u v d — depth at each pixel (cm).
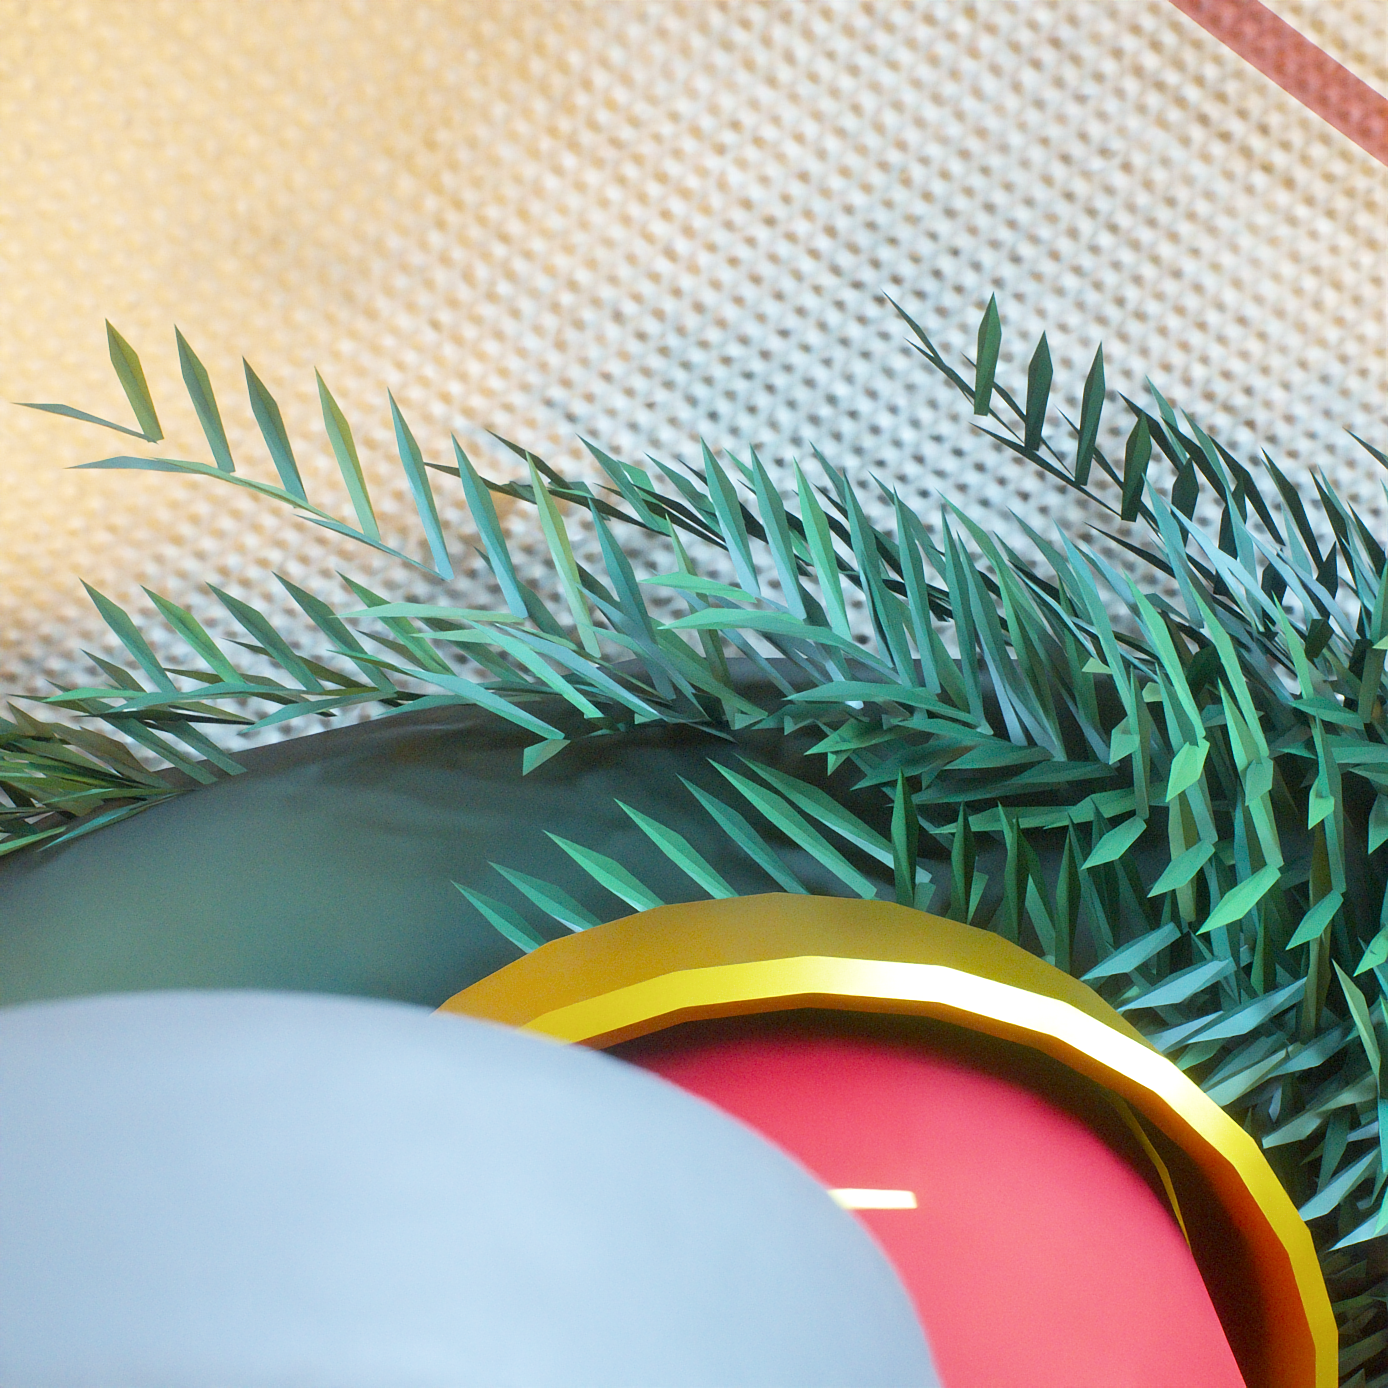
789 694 22.8
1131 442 23.4
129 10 24.3
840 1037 19.7
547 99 24.8
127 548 25.9
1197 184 25.5
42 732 24.6
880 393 25.9
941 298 25.7
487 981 20.3
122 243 24.9
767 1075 19.3
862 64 24.9
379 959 22.4
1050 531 26.5
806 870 22.5
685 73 24.9
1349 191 25.6
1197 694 22.5
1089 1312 18.0
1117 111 25.2
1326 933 22.0
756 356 25.7
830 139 25.1
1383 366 26.2
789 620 22.4
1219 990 21.9
